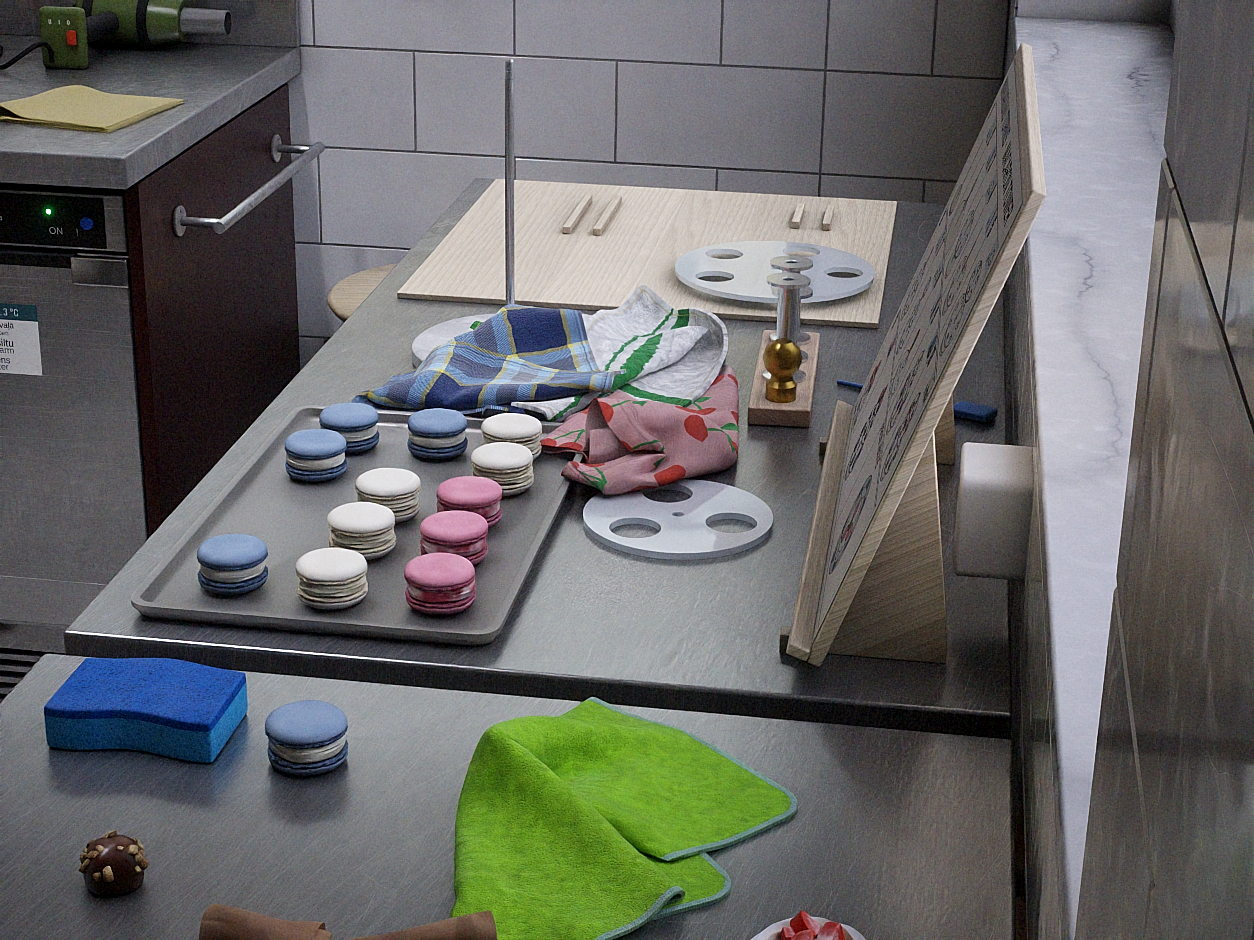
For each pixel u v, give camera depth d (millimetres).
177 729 1203
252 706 1273
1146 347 687
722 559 1481
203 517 1503
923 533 1309
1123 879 636
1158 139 2069
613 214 2285
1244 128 495
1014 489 1344
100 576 2776
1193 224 582
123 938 1050
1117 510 1211
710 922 1072
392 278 2081
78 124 2635
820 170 3106
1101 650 1047
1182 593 546
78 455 2716
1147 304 694
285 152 3069
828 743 1243
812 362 1821
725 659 1340
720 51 3065
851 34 3025
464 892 1067
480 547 1449
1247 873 411
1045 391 1394
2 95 2816
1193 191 588
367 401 1726
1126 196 1864
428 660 1332
